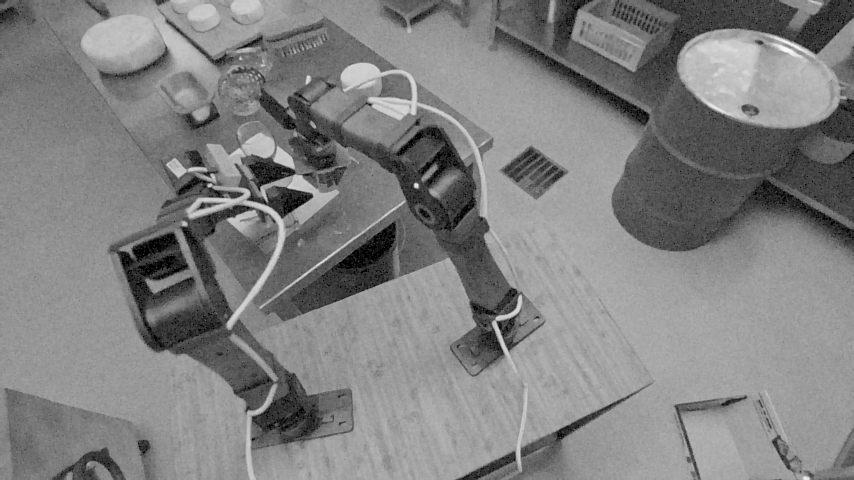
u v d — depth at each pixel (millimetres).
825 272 1798
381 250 1635
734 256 1851
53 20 1398
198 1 1335
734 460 1447
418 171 548
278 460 756
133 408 1600
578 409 784
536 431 767
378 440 768
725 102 1332
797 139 1326
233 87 1125
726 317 1710
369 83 1097
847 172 1819
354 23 2844
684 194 1586
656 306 1743
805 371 1592
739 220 1945
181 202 636
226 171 710
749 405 1390
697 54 1457
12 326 1788
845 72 1470
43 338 1756
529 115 2340
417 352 849
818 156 1835
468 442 761
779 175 1822
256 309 1793
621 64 2214
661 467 1444
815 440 1472
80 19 1396
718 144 1370
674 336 1677
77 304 1831
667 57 2251
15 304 1841
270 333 879
